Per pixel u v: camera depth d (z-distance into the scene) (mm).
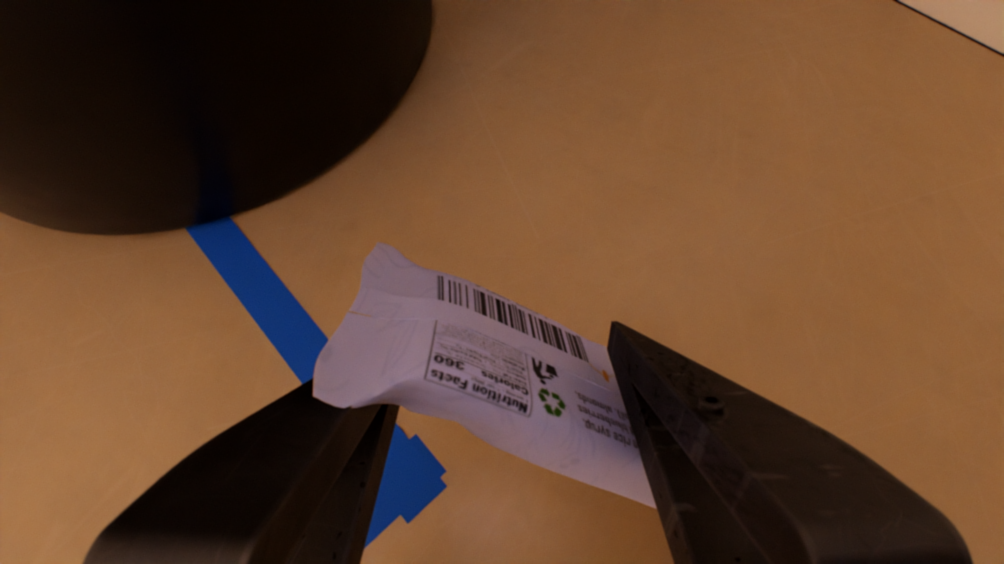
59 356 228
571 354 134
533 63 298
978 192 252
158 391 220
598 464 115
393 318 114
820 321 225
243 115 206
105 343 230
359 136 265
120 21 154
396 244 248
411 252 246
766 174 260
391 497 199
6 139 178
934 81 283
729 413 87
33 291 242
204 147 209
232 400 217
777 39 301
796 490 69
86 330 233
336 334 104
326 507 100
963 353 217
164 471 206
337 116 242
